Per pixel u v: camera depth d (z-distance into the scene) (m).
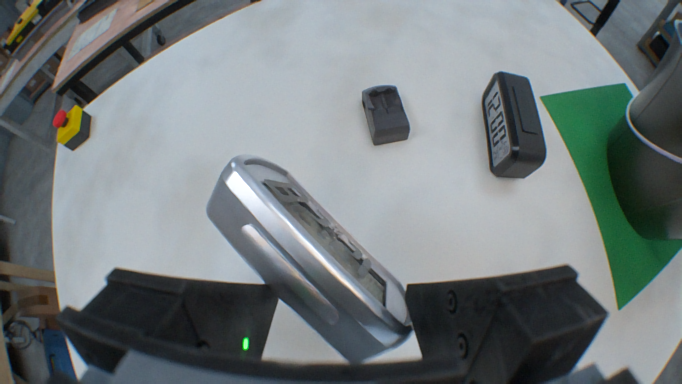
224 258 0.332
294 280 0.117
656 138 0.185
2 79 0.775
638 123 0.224
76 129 0.409
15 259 1.256
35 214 1.364
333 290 0.114
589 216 0.290
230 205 0.127
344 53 0.425
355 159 0.358
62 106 1.739
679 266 0.219
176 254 0.340
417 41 0.420
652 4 1.582
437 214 0.322
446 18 0.437
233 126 0.399
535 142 0.260
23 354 0.958
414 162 0.348
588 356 0.223
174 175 0.383
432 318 0.093
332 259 0.118
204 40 0.488
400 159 0.351
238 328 0.081
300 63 0.427
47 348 0.747
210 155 0.386
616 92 0.347
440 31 0.425
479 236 0.306
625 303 0.232
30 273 0.601
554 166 0.322
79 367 0.282
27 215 1.379
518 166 0.277
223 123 0.403
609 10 0.771
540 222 0.300
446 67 0.396
